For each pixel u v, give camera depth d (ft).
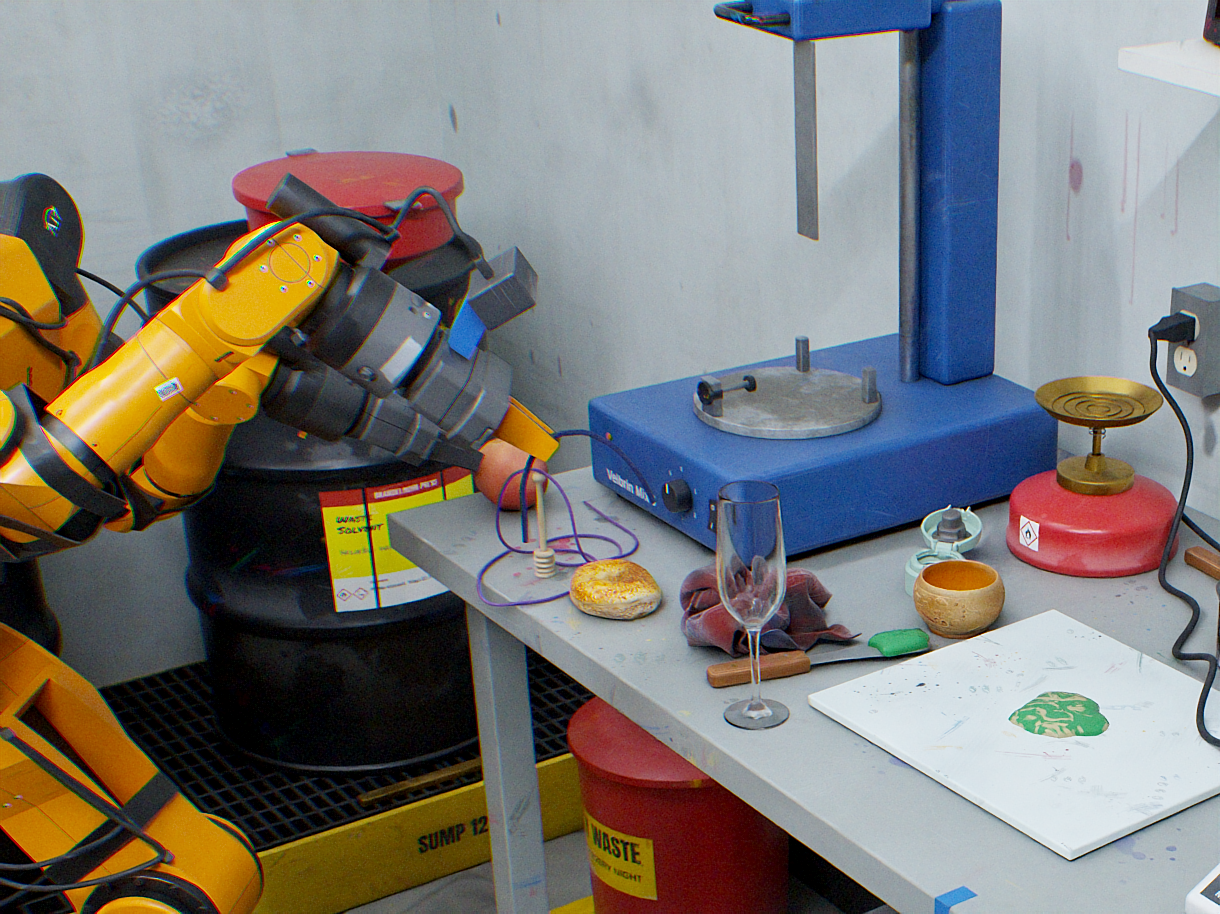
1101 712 6.427
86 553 11.345
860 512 7.436
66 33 10.329
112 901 7.178
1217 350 7.549
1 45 10.164
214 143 10.978
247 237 5.611
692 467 7.245
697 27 9.592
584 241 10.912
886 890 5.746
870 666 6.715
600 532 7.533
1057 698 6.410
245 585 10.411
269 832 10.385
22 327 6.543
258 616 10.452
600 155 10.549
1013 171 8.250
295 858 10.326
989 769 6.094
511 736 7.890
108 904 7.171
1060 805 5.934
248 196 9.474
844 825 5.867
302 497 10.145
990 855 5.764
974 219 7.720
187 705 11.436
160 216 10.940
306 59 11.122
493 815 8.078
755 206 9.652
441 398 5.839
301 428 7.145
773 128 9.372
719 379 7.786
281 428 9.982
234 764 11.017
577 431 6.104
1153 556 7.433
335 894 10.577
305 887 10.441
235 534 10.292
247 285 5.510
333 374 7.083
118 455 5.496
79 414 5.435
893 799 6.002
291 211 5.673
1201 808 6.032
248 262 5.505
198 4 10.673
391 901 10.770
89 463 5.461
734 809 9.791
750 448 7.309
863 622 6.990
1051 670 6.657
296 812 10.531
